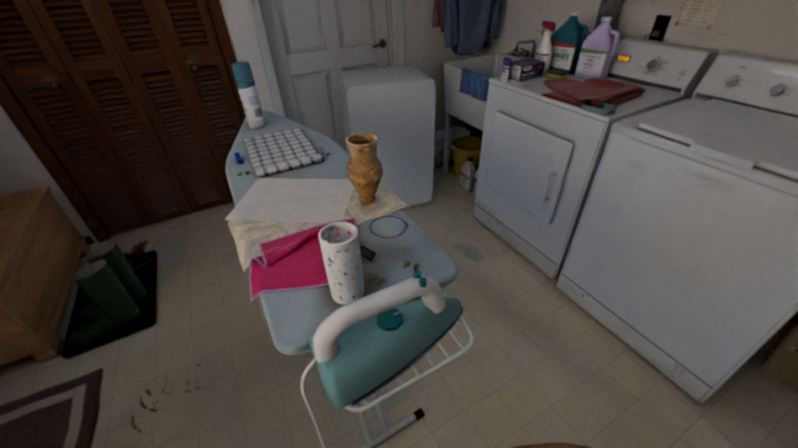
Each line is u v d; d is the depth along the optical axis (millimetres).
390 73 2069
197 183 2353
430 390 1386
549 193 1631
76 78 1789
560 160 1519
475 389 1385
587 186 1484
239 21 1997
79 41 1739
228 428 1290
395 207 872
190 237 2228
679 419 1276
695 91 1445
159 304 1783
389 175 2236
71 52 1737
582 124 1404
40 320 1510
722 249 1082
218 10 1912
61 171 1936
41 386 1442
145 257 1975
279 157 1117
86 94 1840
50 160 1886
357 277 602
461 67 2423
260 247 757
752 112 1247
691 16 1586
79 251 2011
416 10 2476
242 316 1707
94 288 1490
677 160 1116
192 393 1401
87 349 1559
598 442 1222
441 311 576
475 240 2131
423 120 2088
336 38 2423
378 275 686
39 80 1726
